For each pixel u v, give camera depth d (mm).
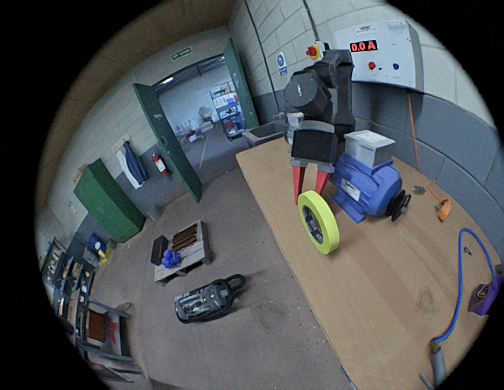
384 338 131
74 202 1073
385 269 217
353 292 212
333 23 205
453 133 147
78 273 1029
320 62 171
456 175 197
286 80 886
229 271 1250
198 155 4449
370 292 200
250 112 1654
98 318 540
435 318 97
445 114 141
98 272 1652
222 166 2976
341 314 192
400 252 225
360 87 418
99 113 724
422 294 147
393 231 263
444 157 228
